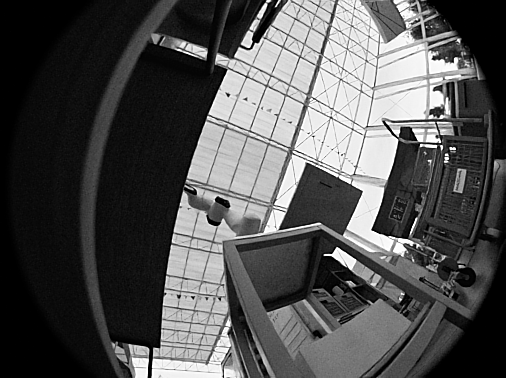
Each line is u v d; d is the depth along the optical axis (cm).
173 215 51.2
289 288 61.2
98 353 6.7
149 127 42.6
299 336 102.9
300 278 62.1
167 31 36.6
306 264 61.1
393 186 332.5
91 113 5.0
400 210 303.4
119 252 45.7
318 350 18.8
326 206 213.1
